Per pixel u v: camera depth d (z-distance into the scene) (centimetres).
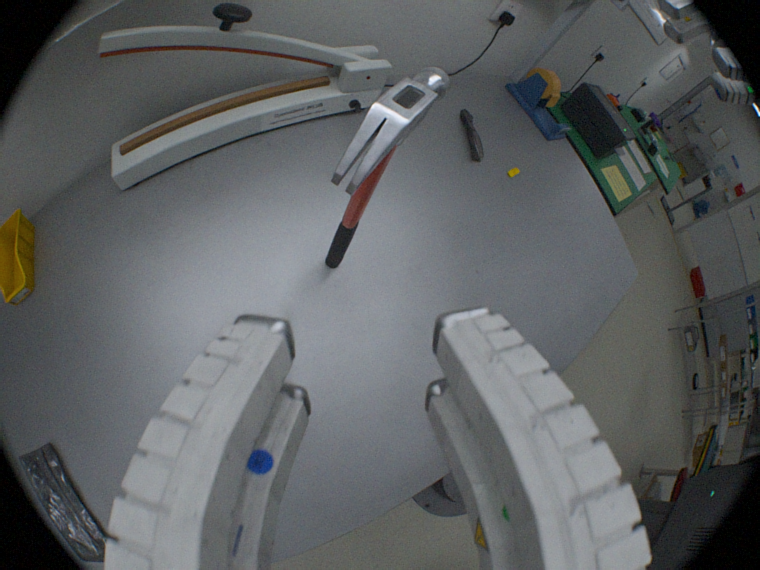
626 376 173.1
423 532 108.8
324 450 39.8
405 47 59.7
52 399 25.3
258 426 6.7
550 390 6.1
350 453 40.7
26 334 25.2
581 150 92.2
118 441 29.4
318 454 39.3
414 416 44.9
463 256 55.1
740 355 190.3
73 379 28.7
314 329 44.3
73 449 24.5
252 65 45.8
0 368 18.7
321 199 50.0
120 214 38.4
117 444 29.1
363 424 42.5
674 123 334.9
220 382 6.5
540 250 62.0
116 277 36.1
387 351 46.5
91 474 24.7
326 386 42.5
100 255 35.6
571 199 71.7
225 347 7.5
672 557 15.0
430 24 53.7
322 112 52.6
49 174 29.6
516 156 68.7
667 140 302.1
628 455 157.8
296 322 43.8
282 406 9.5
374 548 100.8
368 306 47.6
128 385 32.9
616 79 112.3
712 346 246.6
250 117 43.9
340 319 45.8
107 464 27.0
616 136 81.3
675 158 402.3
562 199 70.1
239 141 48.4
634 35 66.6
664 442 179.1
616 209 89.5
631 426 164.8
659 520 27.8
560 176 73.0
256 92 43.6
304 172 50.4
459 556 108.2
